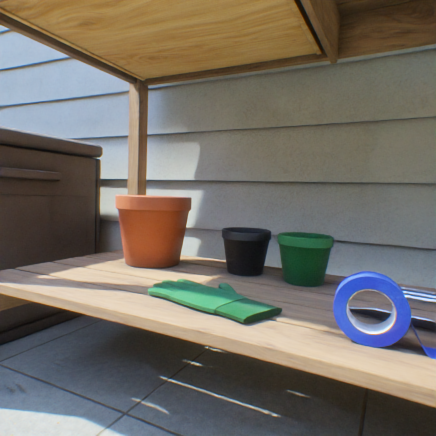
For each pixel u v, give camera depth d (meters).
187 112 1.141
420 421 0.700
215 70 0.984
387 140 0.882
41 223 1.037
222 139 1.092
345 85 0.922
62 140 1.077
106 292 0.637
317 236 0.796
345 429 0.663
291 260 0.726
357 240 0.914
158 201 0.812
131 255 0.851
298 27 0.714
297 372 0.863
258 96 1.031
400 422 0.693
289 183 1.001
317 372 0.407
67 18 0.717
